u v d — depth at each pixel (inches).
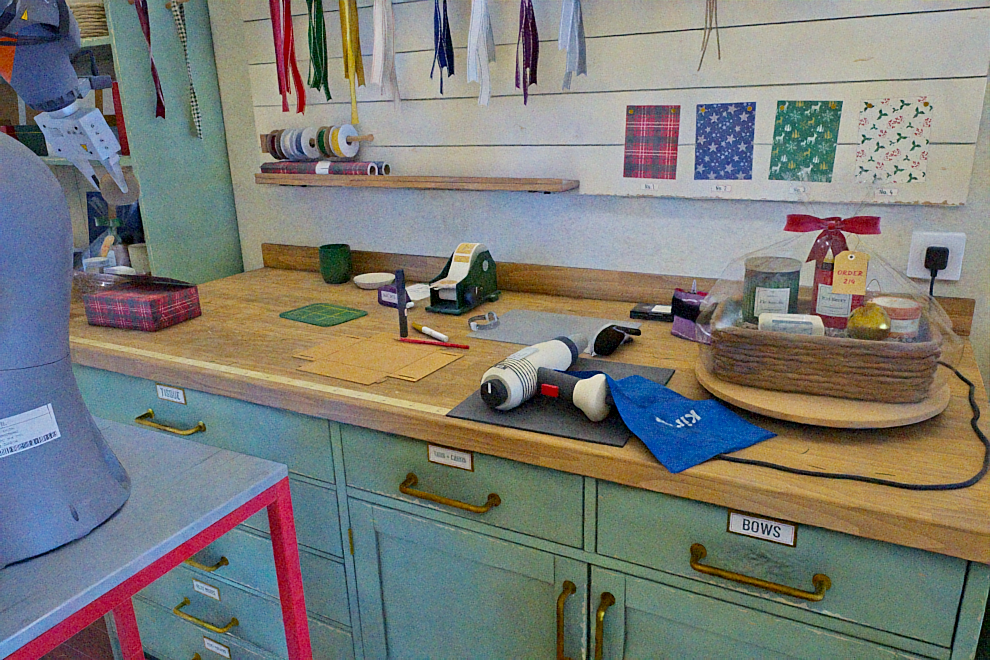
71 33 47.81
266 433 50.82
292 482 50.98
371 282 71.19
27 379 29.23
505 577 44.28
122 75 70.70
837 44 51.08
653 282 62.54
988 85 48.30
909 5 48.46
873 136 51.59
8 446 28.88
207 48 79.03
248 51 76.69
